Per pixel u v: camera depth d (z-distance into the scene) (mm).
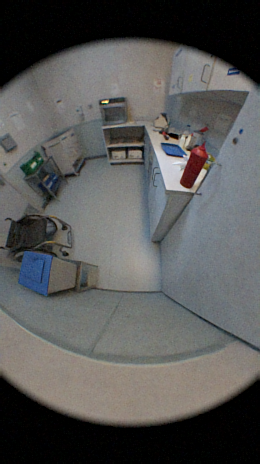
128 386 63
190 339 179
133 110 1195
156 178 777
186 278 480
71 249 1270
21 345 77
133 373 92
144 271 1131
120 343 191
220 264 252
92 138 1731
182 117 902
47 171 1509
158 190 728
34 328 151
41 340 122
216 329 186
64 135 1156
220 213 262
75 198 1663
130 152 1769
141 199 1563
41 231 875
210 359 89
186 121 849
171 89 537
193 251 441
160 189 663
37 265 437
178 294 546
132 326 297
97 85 708
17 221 789
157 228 854
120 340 206
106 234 1341
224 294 207
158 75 553
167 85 689
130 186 1699
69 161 1536
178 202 521
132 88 801
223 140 450
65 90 658
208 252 325
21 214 1097
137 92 867
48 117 989
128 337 224
